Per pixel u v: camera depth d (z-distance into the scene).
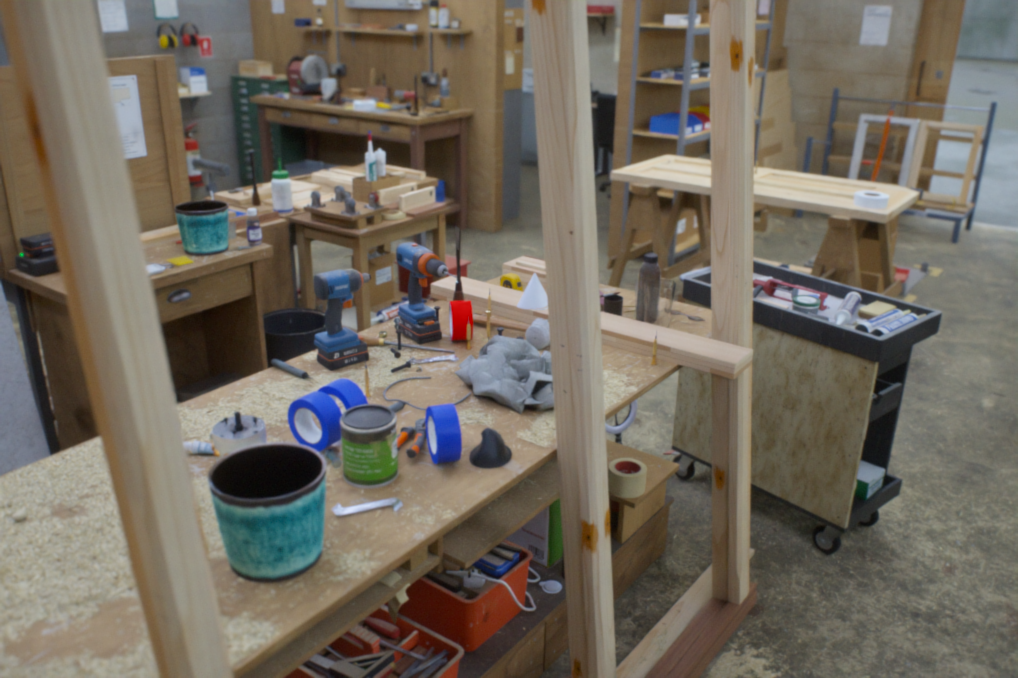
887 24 7.122
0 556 1.513
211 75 7.564
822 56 7.497
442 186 6.708
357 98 6.865
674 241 5.892
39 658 1.290
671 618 2.684
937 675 2.500
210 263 3.176
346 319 4.153
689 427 3.310
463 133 6.590
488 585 2.254
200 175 7.523
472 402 2.092
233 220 3.809
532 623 2.330
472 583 2.235
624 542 2.671
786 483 3.028
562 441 1.876
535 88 1.658
